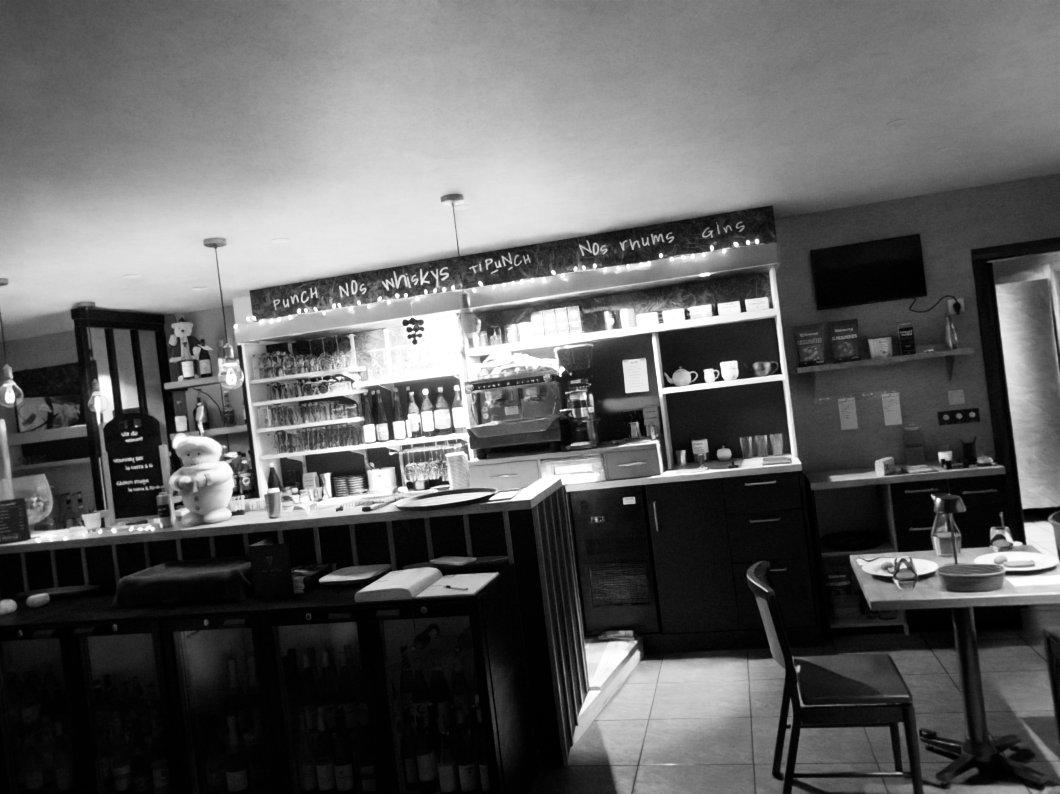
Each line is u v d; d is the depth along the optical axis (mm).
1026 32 2404
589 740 3788
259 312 5428
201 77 2021
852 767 3257
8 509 4132
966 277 4888
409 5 1782
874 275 4953
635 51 2190
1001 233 4838
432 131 2645
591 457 4886
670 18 2010
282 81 2105
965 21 2262
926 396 4957
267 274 4919
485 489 3793
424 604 3071
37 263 3865
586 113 2653
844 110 2971
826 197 4629
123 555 4016
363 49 1974
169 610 3417
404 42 1963
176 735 3335
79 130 2270
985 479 4506
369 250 4550
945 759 3232
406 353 5720
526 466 4984
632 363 5357
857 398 5045
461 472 5160
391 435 5763
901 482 4583
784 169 3801
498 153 2982
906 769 3192
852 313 5041
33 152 2397
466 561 3454
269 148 2617
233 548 3874
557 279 4882
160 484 4157
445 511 3507
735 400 5213
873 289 4957
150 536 3849
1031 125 3535
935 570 3176
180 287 5003
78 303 5100
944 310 4921
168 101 2144
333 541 3753
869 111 3023
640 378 5347
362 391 5690
